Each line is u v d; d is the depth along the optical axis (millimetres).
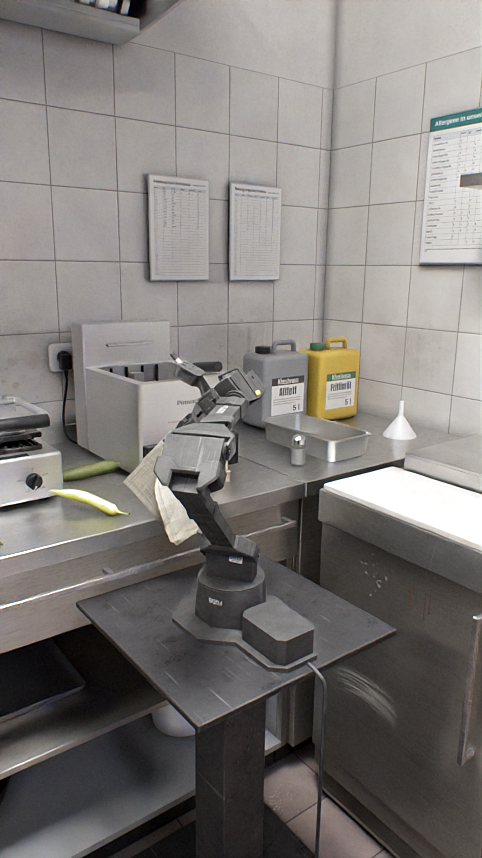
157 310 2022
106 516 1334
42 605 1224
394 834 1536
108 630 1139
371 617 1191
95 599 1244
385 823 1526
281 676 1016
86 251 1846
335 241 2347
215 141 2022
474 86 1832
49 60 1682
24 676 1580
